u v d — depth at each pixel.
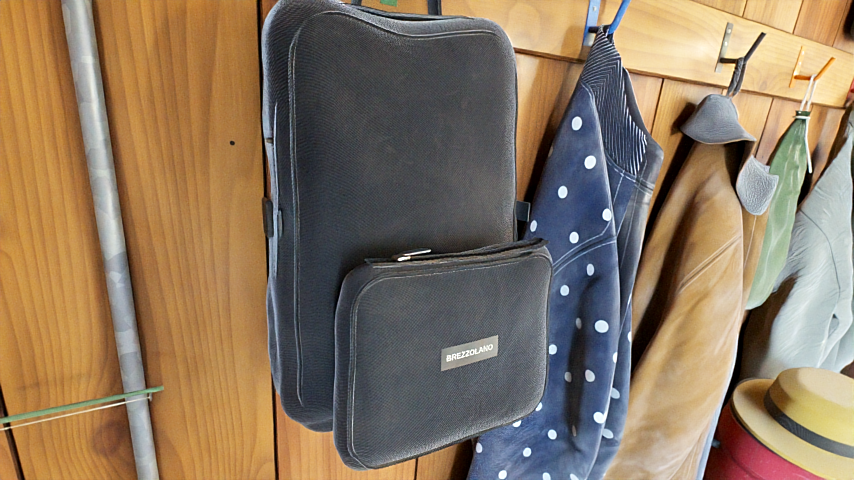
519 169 0.589
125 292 0.389
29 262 0.364
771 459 0.777
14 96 0.329
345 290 0.294
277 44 0.309
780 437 0.752
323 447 0.573
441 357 0.320
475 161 0.380
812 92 0.800
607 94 0.525
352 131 0.324
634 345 0.773
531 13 0.502
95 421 0.427
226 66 0.390
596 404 0.532
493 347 0.344
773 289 1.024
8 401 0.387
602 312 0.525
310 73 0.310
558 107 0.589
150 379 0.440
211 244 0.429
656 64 0.627
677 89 0.695
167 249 0.412
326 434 0.569
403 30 0.354
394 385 0.309
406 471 0.664
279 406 0.522
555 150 0.549
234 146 0.412
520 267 0.353
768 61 0.760
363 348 0.295
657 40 0.613
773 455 0.774
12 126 0.334
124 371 0.409
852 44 0.924
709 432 0.838
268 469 0.542
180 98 0.380
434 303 0.312
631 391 0.736
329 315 0.345
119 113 0.363
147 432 0.438
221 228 0.429
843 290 0.957
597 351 0.529
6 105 0.329
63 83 0.341
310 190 0.324
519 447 0.624
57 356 0.395
